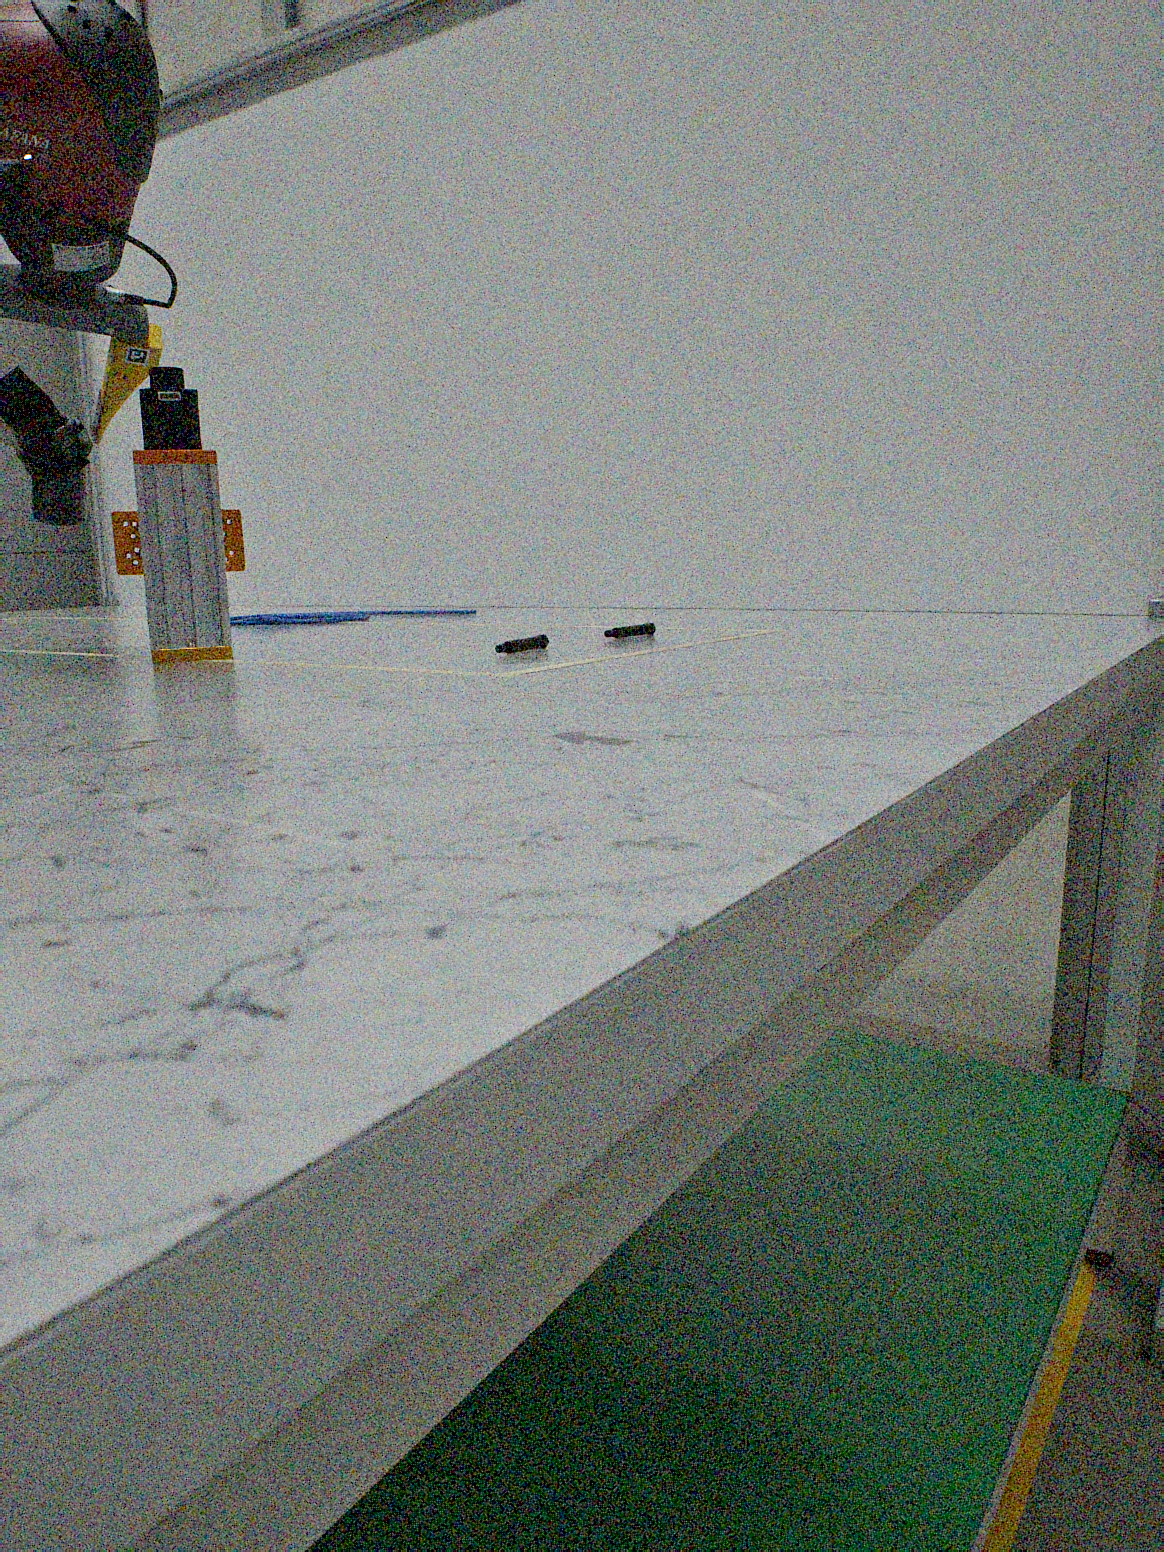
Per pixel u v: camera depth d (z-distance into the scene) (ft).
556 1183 0.589
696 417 4.500
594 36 4.420
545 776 1.185
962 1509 2.184
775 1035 0.921
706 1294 2.885
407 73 4.969
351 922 0.721
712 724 1.517
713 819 0.977
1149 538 3.653
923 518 4.066
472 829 0.961
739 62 4.110
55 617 5.507
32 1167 0.429
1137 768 3.679
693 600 4.670
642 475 4.692
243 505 6.135
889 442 4.082
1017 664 2.214
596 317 4.669
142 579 6.782
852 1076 4.080
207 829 0.982
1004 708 1.610
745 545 4.488
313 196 5.425
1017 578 3.919
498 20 4.652
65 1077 0.507
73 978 0.630
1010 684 1.892
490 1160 0.536
